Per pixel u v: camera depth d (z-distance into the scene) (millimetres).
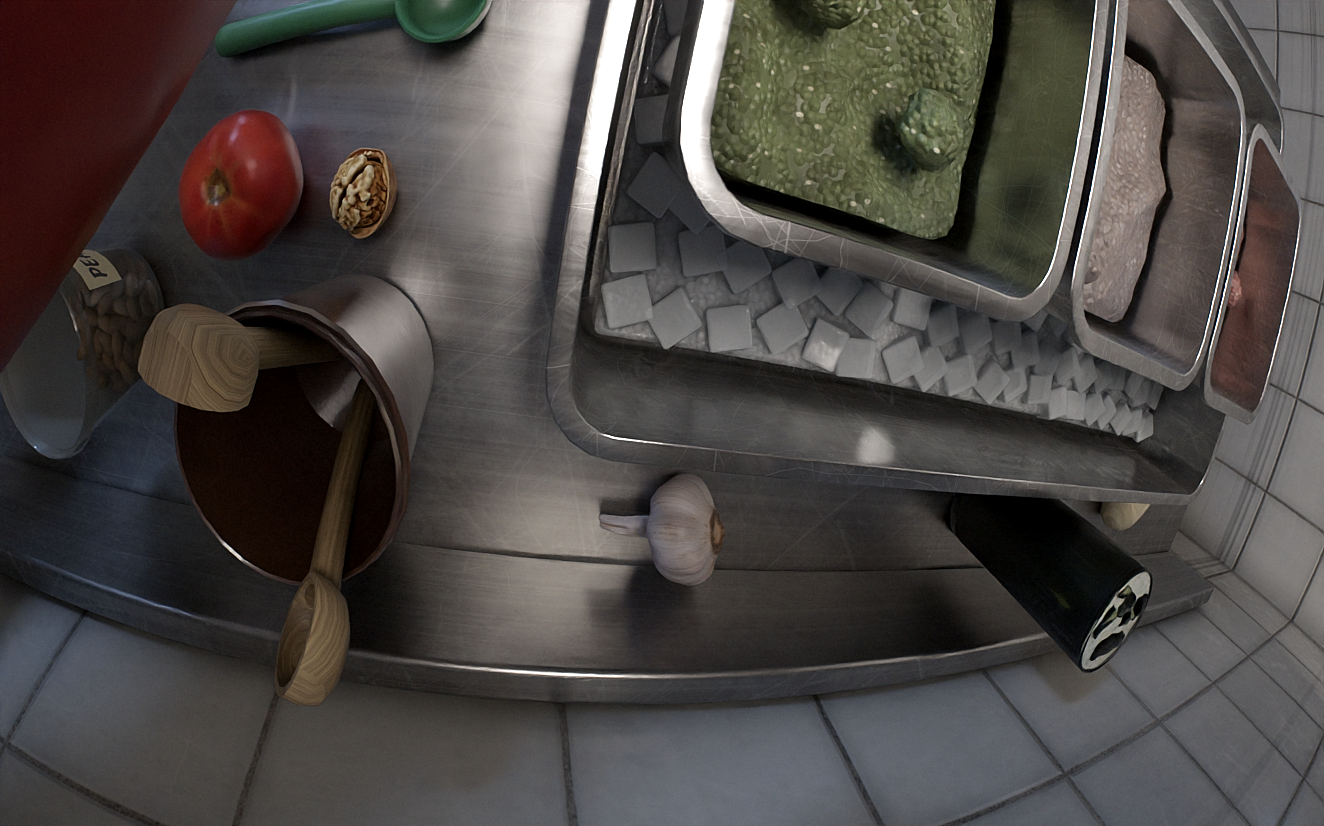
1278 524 558
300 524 209
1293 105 484
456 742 232
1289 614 507
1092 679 362
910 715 312
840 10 168
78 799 104
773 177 206
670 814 228
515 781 223
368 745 212
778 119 201
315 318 159
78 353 187
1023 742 296
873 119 212
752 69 183
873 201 210
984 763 279
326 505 192
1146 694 346
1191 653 406
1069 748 291
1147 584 271
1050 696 340
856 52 201
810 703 311
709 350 285
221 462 183
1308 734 274
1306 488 510
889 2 192
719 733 279
